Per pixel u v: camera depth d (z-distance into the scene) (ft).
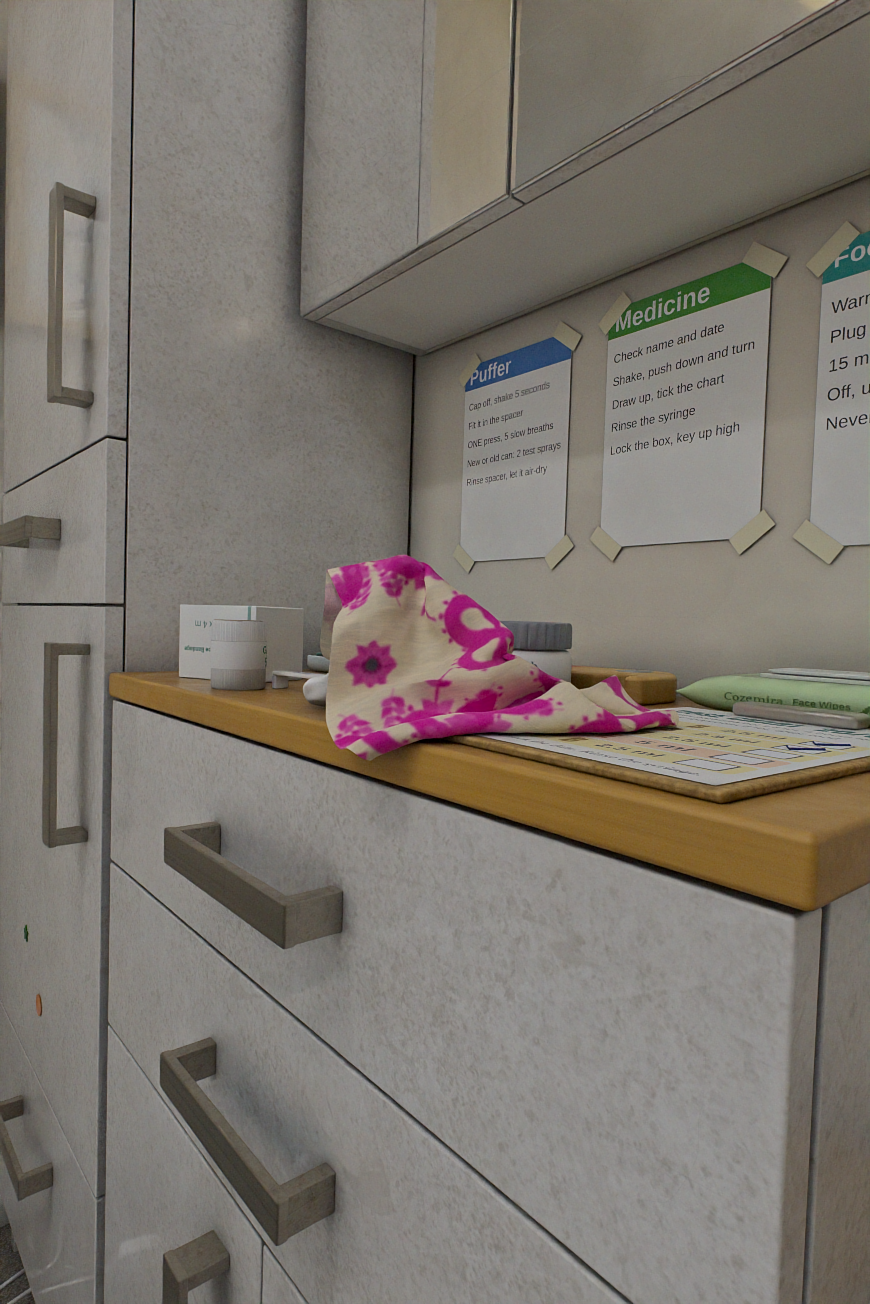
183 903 1.783
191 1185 1.746
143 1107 1.998
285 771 1.400
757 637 1.855
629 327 2.136
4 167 3.468
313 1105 1.323
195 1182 1.728
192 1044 1.629
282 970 1.409
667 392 2.041
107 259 2.181
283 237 2.514
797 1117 0.697
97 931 2.261
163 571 2.313
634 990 0.807
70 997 2.496
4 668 3.339
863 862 0.725
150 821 1.955
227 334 2.406
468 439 2.658
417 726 1.079
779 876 0.680
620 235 1.924
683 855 0.755
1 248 3.477
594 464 2.240
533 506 2.419
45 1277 2.764
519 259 2.067
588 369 2.257
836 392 1.705
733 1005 0.721
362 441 2.755
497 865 0.968
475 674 1.172
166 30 2.239
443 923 1.051
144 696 1.971
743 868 0.706
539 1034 0.913
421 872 1.089
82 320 2.381
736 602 1.897
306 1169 1.342
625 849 0.808
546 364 2.376
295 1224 1.220
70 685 2.493
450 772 1.029
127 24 2.172
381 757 1.153
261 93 2.439
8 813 3.274
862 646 1.670
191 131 2.301
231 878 1.320
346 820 1.241
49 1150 2.716
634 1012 0.807
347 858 1.239
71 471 2.482
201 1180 1.702
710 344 1.944
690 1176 0.756
